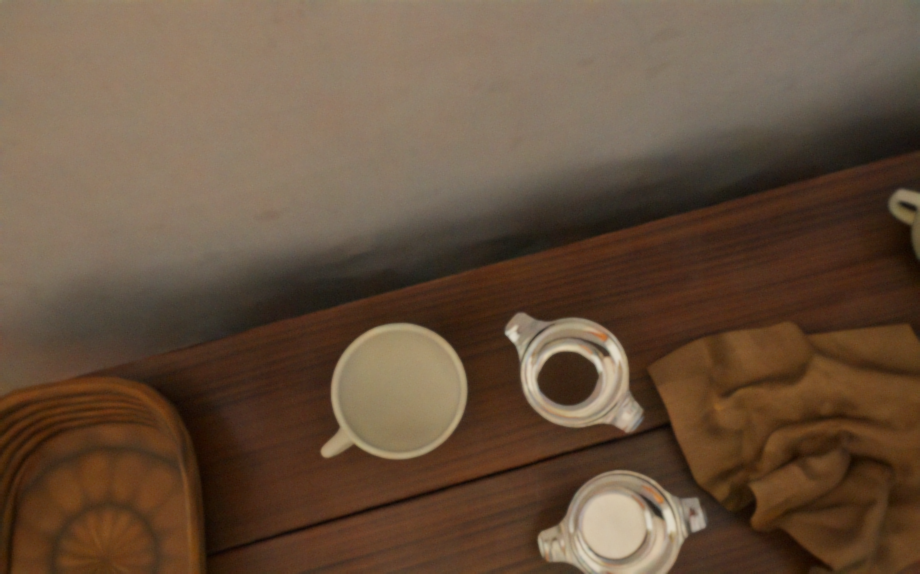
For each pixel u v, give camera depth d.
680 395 0.595
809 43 0.596
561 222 0.880
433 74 0.487
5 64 0.370
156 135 0.468
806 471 0.570
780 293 0.639
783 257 0.646
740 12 0.518
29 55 0.368
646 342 0.631
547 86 0.546
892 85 0.739
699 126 0.704
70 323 0.756
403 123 0.540
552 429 0.616
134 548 0.587
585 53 0.515
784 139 0.809
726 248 0.648
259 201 0.601
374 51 0.445
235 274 0.749
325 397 0.623
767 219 0.654
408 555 0.595
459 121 0.561
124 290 0.708
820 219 0.653
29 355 0.818
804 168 0.940
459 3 0.422
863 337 0.618
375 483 0.608
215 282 0.755
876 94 0.752
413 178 0.640
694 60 0.570
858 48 0.631
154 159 0.495
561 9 0.455
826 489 0.572
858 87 0.719
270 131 0.501
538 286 0.642
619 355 0.601
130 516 0.592
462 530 0.599
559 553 0.558
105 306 0.736
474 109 0.549
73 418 0.590
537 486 0.606
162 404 0.551
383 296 0.642
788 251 0.647
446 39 0.453
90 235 0.577
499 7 0.436
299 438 0.616
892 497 0.589
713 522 0.599
